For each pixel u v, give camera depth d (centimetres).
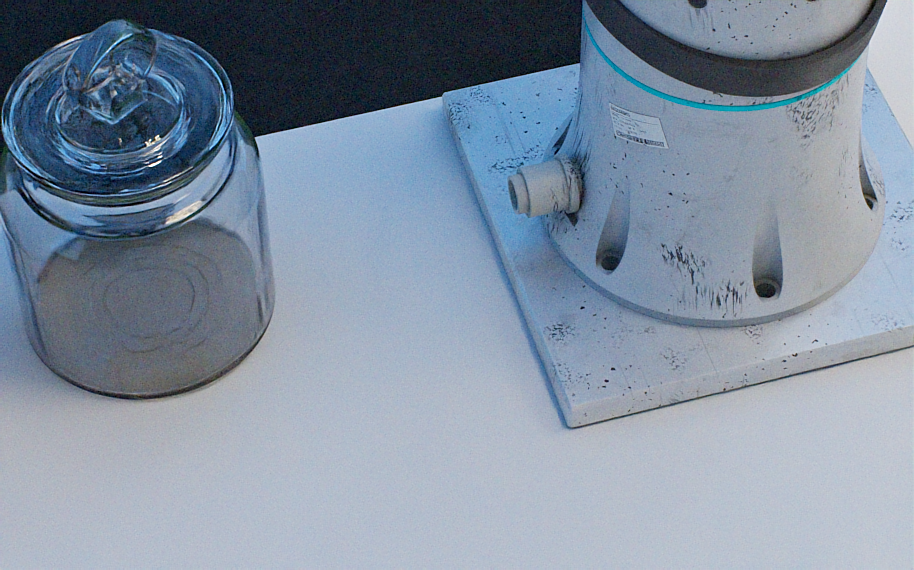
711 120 107.7
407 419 114.0
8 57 258.3
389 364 116.0
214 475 112.2
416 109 126.3
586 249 116.4
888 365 115.4
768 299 114.7
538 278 117.1
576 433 113.3
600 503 110.8
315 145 124.9
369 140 125.0
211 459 112.8
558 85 125.1
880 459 112.0
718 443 112.8
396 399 114.7
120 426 114.1
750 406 114.0
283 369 115.9
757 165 109.8
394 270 119.6
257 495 111.5
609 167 113.2
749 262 113.6
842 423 113.3
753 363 113.7
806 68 105.3
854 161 114.7
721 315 114.6
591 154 114.3
